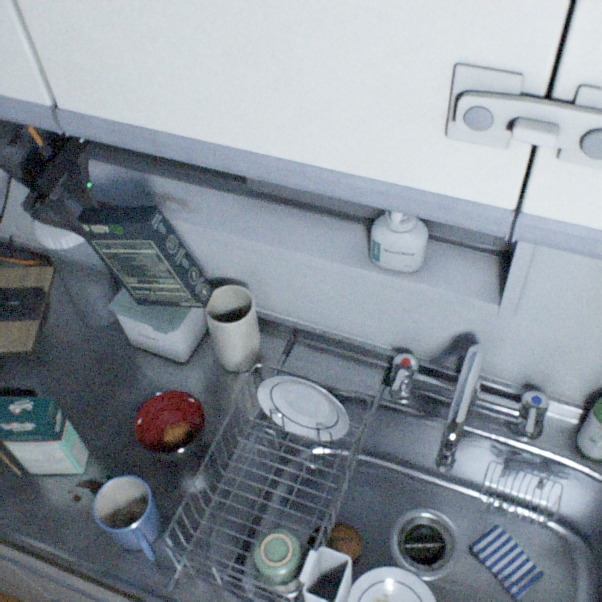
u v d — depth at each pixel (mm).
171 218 1143
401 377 1092
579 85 336
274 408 1099
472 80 351
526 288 956
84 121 491
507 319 1020
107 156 1243
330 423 1074
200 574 990
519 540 1182
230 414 1042
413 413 1145
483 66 347
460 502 1229
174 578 986
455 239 1077
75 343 1263
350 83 385
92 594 1149
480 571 1154
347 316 1166
